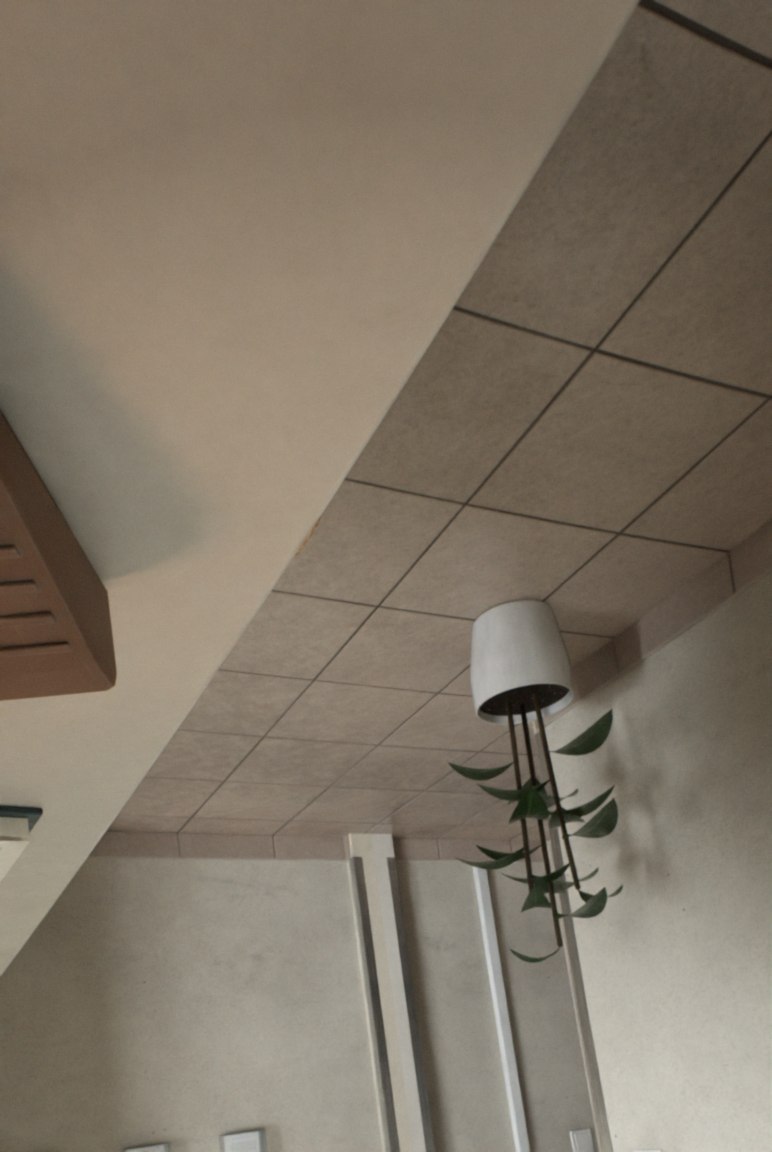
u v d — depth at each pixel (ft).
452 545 5.445
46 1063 8.791
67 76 0.490
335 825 10.165
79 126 0.509
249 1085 9.570
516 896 11.536
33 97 0.496
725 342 4.355
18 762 1.213
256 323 0.621
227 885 9.912
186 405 0.676
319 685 6.895
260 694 6.920
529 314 4.034
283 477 0.754
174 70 0.491
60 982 8.988
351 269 0.594
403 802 9.702
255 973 9.844
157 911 9.529
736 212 3.782
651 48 3.220
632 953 6.748
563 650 6.111
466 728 8.020
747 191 3.714
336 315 0.622
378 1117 10.118
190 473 0.738
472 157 0.545
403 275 0.603
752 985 5.885
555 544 5.584
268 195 0.548
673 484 5.238
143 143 0.518
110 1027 9.098
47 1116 8.705
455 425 4.553
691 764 6.248
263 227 0.564
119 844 9.475
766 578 5.761
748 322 4.275
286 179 0.542
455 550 5.495
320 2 0.474
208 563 0.848
